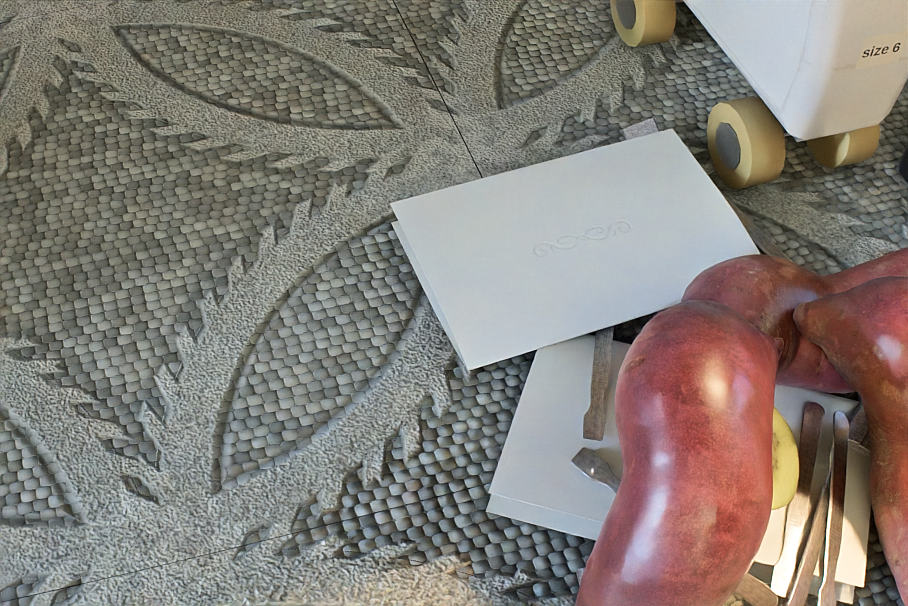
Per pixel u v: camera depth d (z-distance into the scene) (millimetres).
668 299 638
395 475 581
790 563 532
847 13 589
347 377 618
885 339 520
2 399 599
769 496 474
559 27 820
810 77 620
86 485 569
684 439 462
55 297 646
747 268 578
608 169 694
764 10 641
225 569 544
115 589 533
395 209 672
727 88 785
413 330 640
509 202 676
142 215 688
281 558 549
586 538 562
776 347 535
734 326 494
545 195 680
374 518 565
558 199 677
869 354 526
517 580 546
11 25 806
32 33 800
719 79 791
